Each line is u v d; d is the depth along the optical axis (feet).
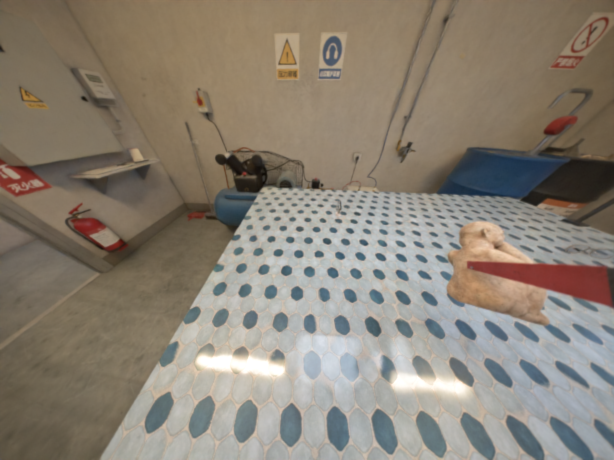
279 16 3.257
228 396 0.771
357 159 5.120
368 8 3.083
